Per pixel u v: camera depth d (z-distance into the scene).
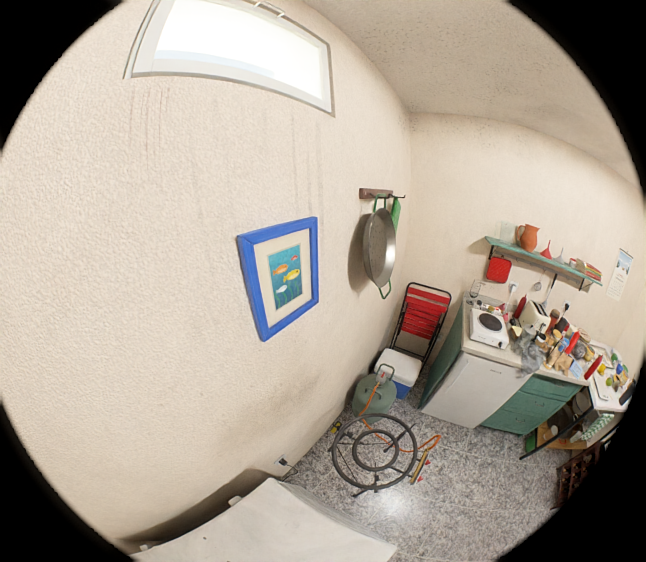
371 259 0.667
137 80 0.072
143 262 0.184
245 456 0.448
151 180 0.162
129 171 0.133
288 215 0.379
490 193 0.841
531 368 0.494
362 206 0.636
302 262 0.436
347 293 0.710
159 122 0.135
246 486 0.498
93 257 0.123
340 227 0.552
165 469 0.198
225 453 0.368
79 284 0.109
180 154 0.180
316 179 0.414
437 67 0.350
